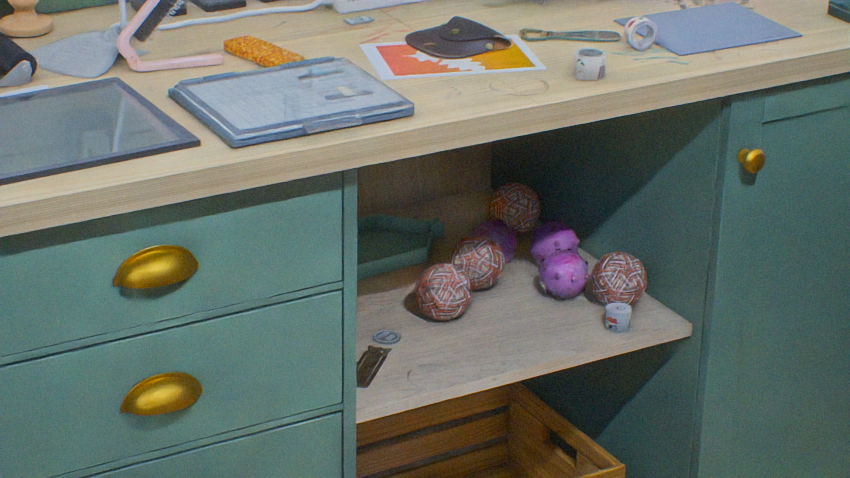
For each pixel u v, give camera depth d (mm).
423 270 2812
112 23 2568
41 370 2156
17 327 2120
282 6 2649
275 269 2263
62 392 2181
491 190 3089
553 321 2670
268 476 2374
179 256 2176
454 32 2504
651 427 2815
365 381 2499
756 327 2690
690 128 2586
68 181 2074
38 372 2155
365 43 2511
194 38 2517
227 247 2218
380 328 2641
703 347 2661
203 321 2242
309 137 2204
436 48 2482
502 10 2650
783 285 2685
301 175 2182
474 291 2751
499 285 2771
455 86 2368
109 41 2459
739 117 2514
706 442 2718
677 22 2607
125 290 2172
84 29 2543
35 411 2173
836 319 2767
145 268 2152
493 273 2721
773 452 2808
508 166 3038
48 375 2163
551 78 2401
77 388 2189
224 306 2250
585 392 2962
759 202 2601
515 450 3038
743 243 2605
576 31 2558
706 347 2655
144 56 2449
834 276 2730
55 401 2181
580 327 2655
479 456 3035
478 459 3036
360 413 2435
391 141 2226
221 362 2274
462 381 2508
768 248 2643
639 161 2709
